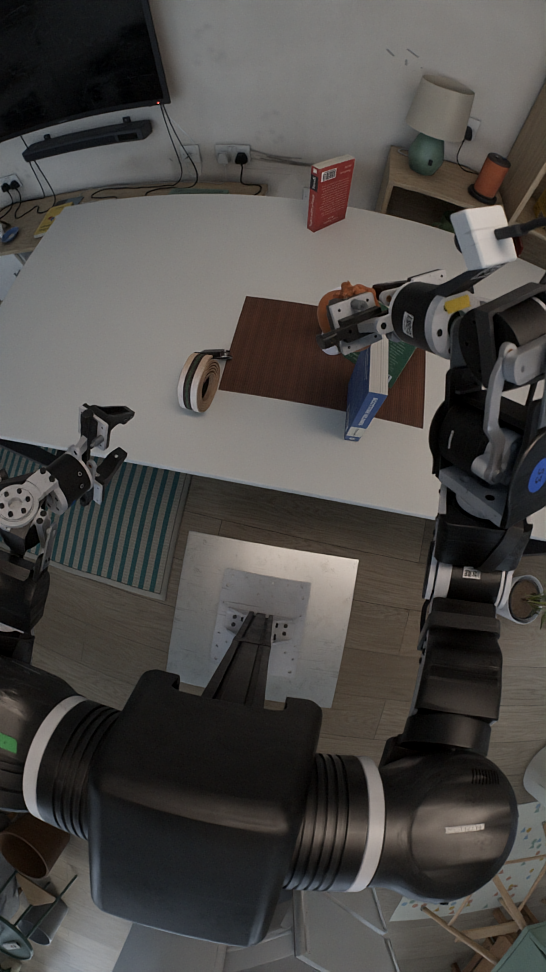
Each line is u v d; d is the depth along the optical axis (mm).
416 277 269
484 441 217
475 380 240
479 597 278
